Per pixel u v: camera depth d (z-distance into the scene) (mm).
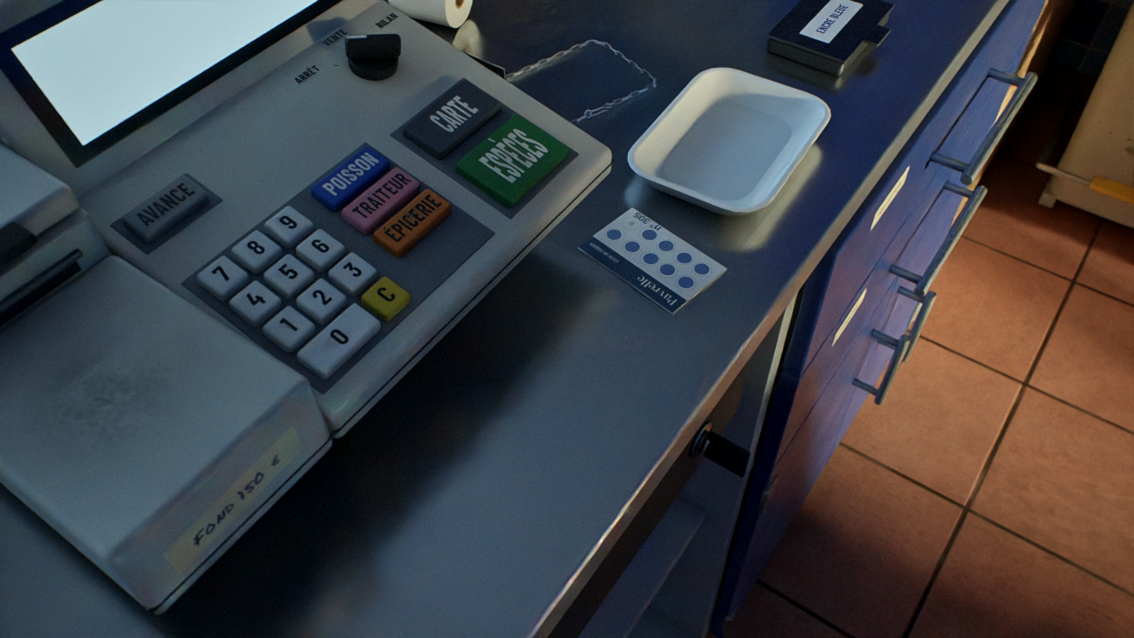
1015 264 1808
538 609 456
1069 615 1347
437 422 529
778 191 625
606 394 541
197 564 402
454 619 453
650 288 592
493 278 513
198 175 505
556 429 525
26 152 465
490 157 539
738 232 627
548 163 545
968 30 782
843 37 749
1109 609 1352
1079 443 1539
